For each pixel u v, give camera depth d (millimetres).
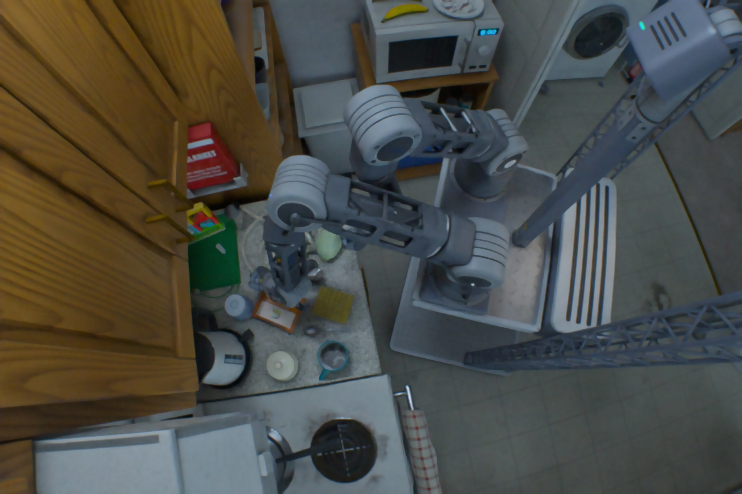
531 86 1543
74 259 344
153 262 516
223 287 1147
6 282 252
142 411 431
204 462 293
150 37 597
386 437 1015
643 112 432
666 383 1874
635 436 1787
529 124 2417
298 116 1789
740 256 2120
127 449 263
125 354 399
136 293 454
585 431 1808
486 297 875
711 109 2309
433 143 651
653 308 2018
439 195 1001
